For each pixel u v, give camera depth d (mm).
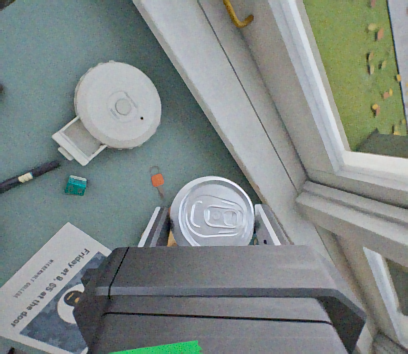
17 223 348
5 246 349
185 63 324
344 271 659
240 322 73
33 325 395
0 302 364
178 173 443
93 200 388
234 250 99
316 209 445
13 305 373
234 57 354
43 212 360
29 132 327
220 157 475
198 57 330
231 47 348
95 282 92
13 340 387
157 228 139
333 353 64
